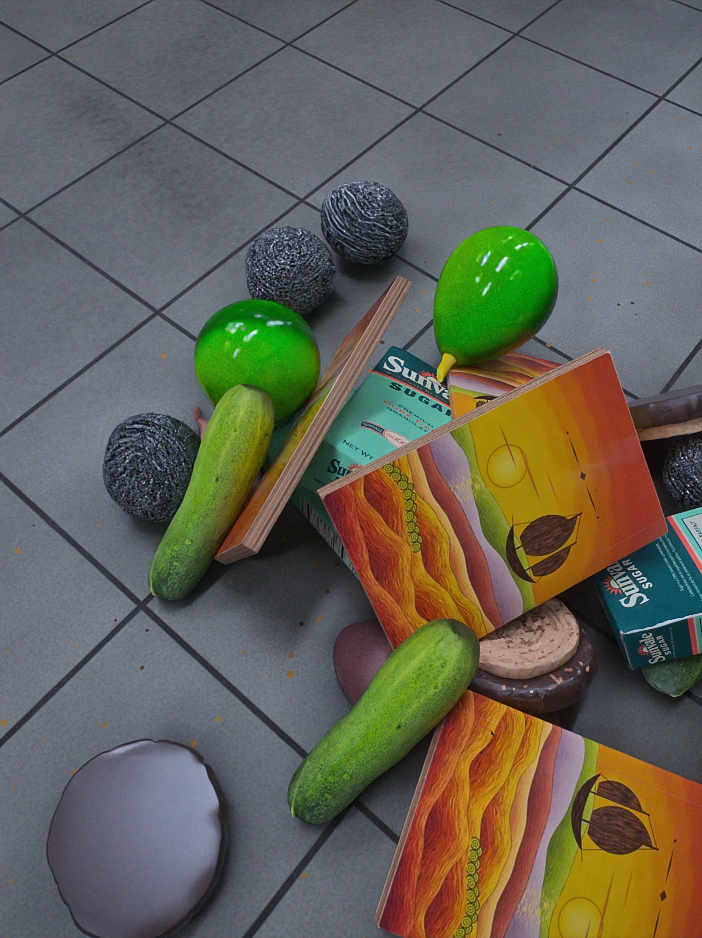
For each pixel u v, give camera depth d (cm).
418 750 48.7
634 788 42.9
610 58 89.2
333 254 72.0
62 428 61.5
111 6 94.4
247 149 80.1
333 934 43.5
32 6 94.3
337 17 93.4
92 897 41.6
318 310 68.3
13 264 71.1
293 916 43.9
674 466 54.3
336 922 43.8
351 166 78.7
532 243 54.1
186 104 84.1
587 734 49.3
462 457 42.9
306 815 44.4
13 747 48.7
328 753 43.8
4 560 55.5
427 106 84.1
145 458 52.2
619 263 71.6
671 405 52.4
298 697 50.4
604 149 80.4
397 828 46.4
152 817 43.7
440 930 39.5
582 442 44.7
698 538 49.3
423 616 44.3
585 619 53.4
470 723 42.4
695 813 43.1
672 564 48.5
